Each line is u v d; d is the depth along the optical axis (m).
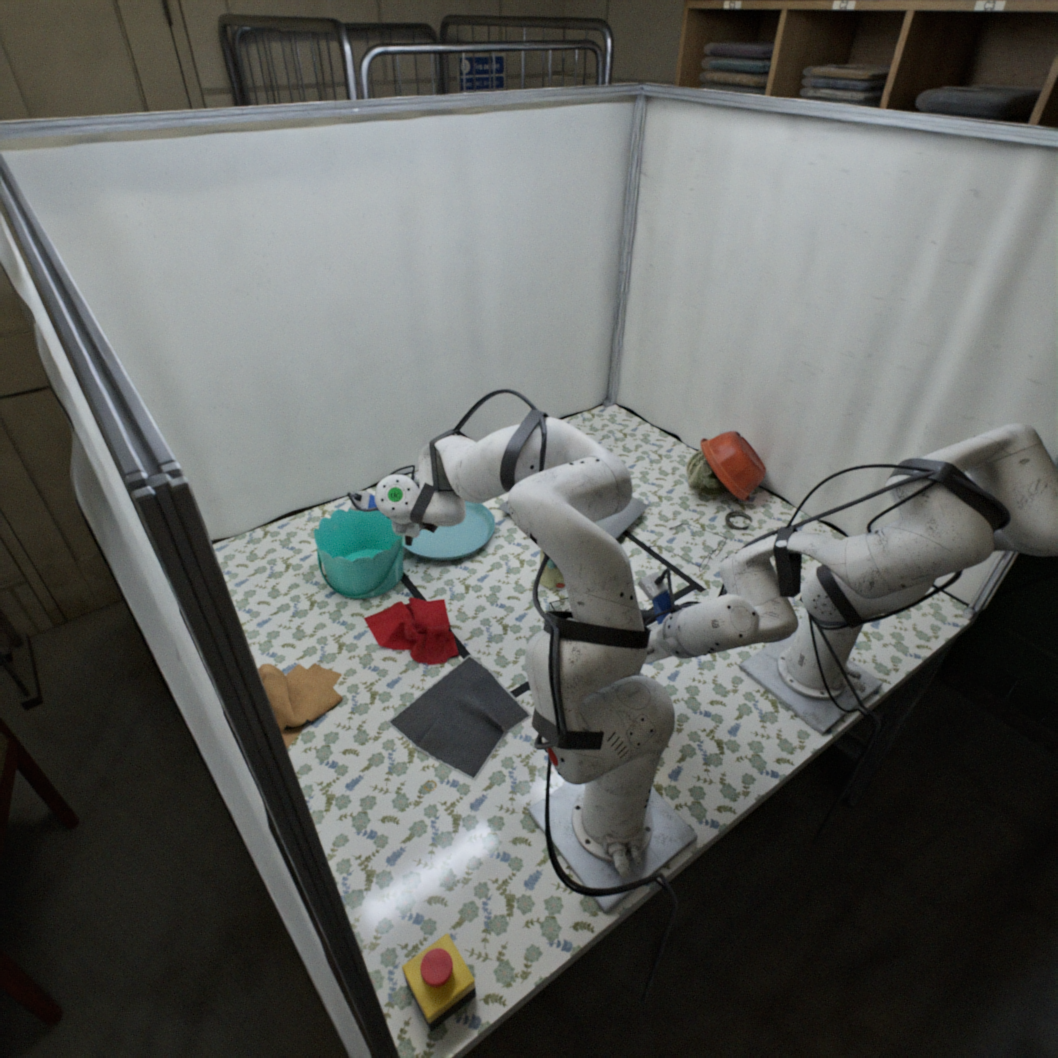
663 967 1.557
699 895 1.684
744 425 1.771
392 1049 0.682
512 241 1.656
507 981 0.876
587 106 1.588
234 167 1.228
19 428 2.027
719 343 1.742
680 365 1.889
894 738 1.669
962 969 1.558
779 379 1.626
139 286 1.233
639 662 0.822
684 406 1.931
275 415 1.527
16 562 2.201
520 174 1.577
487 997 0.862
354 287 1.484
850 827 1.827
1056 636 1.955
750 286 1.603
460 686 1.255
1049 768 1.974
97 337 0.363
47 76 1.680
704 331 1.759
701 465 1.690
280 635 1.355
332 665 1.294
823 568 1.038
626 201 1.784
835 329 1.463
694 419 1.900
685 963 1.564
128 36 1.721
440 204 1.493
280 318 1.416
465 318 1.684
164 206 1.197
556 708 0.771
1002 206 1.144
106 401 0.304
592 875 0.972
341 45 1.296
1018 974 1.551
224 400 1.436
